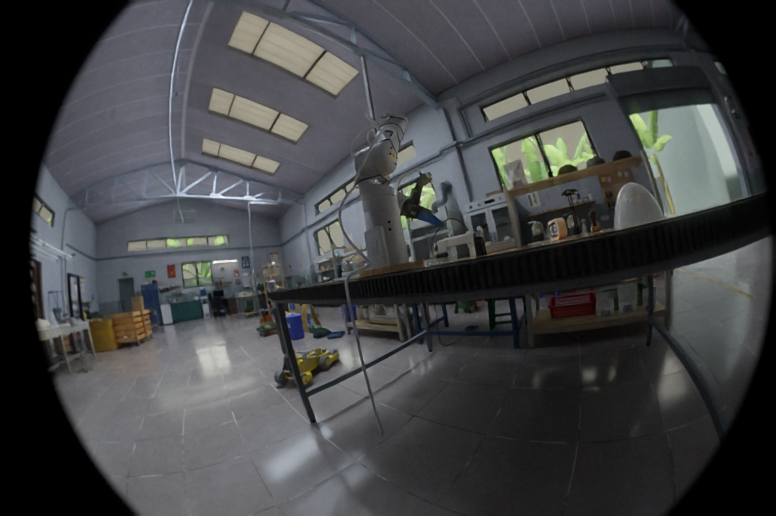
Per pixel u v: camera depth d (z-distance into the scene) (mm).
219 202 8289
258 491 411
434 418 961
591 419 549
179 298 6379
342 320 4175
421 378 1453
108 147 1623
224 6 1201
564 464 405
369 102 2453
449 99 3980
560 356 1192
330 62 3382
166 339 3011
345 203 6675
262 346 2730
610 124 2196
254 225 9910
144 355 1742
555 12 1647
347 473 609
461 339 2092
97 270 2969
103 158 1659
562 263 224
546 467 434
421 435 839
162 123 2846
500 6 1929
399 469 627
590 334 1296
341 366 1877
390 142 565
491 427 781
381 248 501
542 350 1375
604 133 2317
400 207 791
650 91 1349
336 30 2557
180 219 6911
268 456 655
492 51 2987
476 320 2625
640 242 156
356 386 1455
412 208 726
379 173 546
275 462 623
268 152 5805
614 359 855
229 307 7815
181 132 3714
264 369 1848
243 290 8986
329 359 1877
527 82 3012
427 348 2041
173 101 2551
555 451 489
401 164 5202
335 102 4403
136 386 835
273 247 10596
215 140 4620
